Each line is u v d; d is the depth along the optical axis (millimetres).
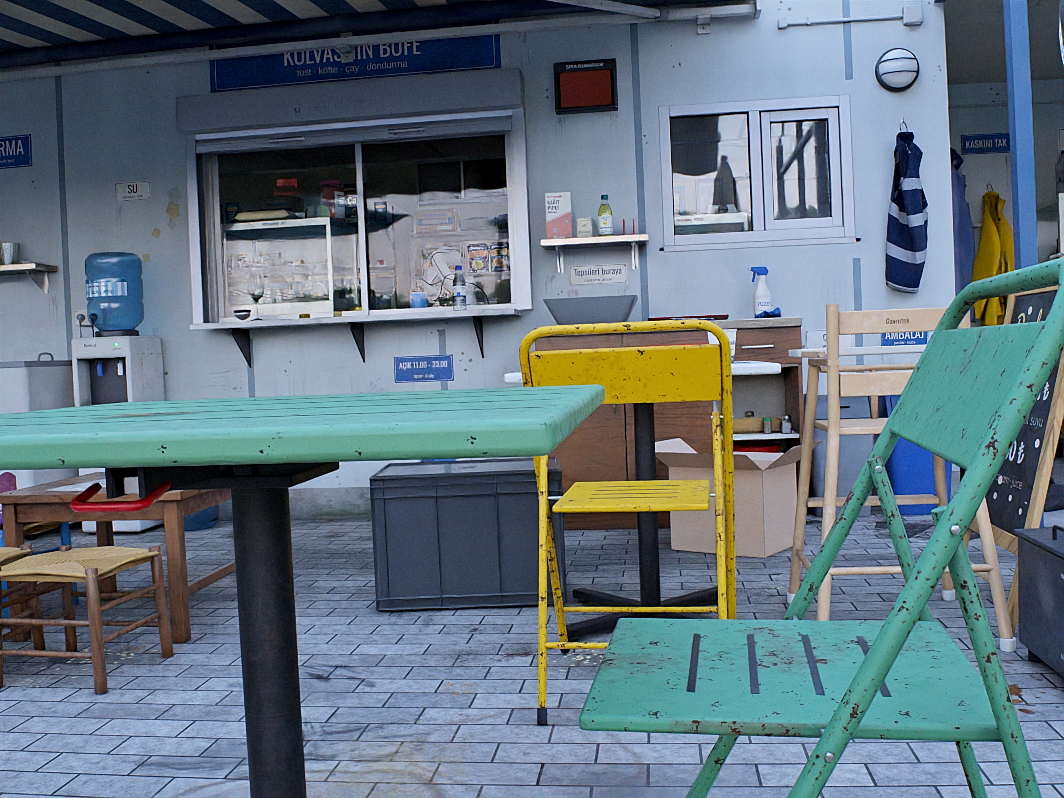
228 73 5016
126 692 2402
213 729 2136
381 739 2049
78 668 2611
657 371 2135
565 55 4807
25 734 2129
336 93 4781
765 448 4375
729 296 4758
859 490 1200
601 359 2139
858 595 3060
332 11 4738
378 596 3104
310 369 5028
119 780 1874
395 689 2365
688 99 4743
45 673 2573
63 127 5143
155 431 699
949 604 2898
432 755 1955
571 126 4817
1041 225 6401
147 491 785
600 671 1017
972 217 6454
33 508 2875
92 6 4353
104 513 2851
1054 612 2138
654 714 889
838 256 4688
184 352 5108
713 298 4768
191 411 1003
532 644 2697
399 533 3099
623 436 4327
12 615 2883
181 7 4472
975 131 6428
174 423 782
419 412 797
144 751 2018
